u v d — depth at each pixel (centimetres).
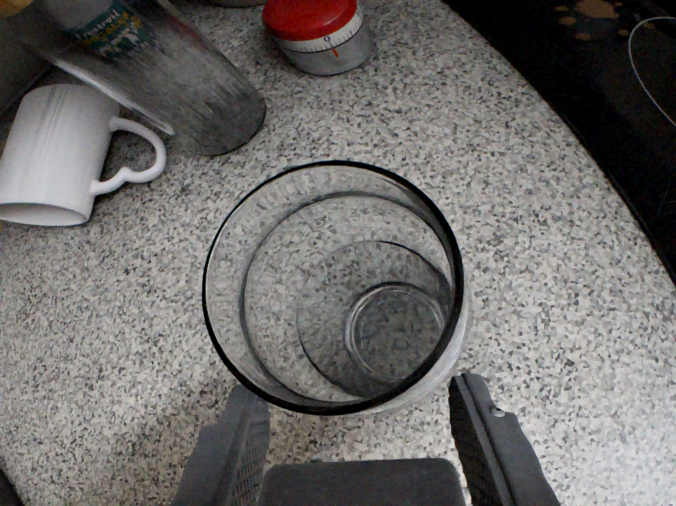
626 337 26.6
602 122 23.6
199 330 35.3
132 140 34.7
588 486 28.8
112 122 31.8
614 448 27.9
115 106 31.5
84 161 31.2
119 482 39.1
